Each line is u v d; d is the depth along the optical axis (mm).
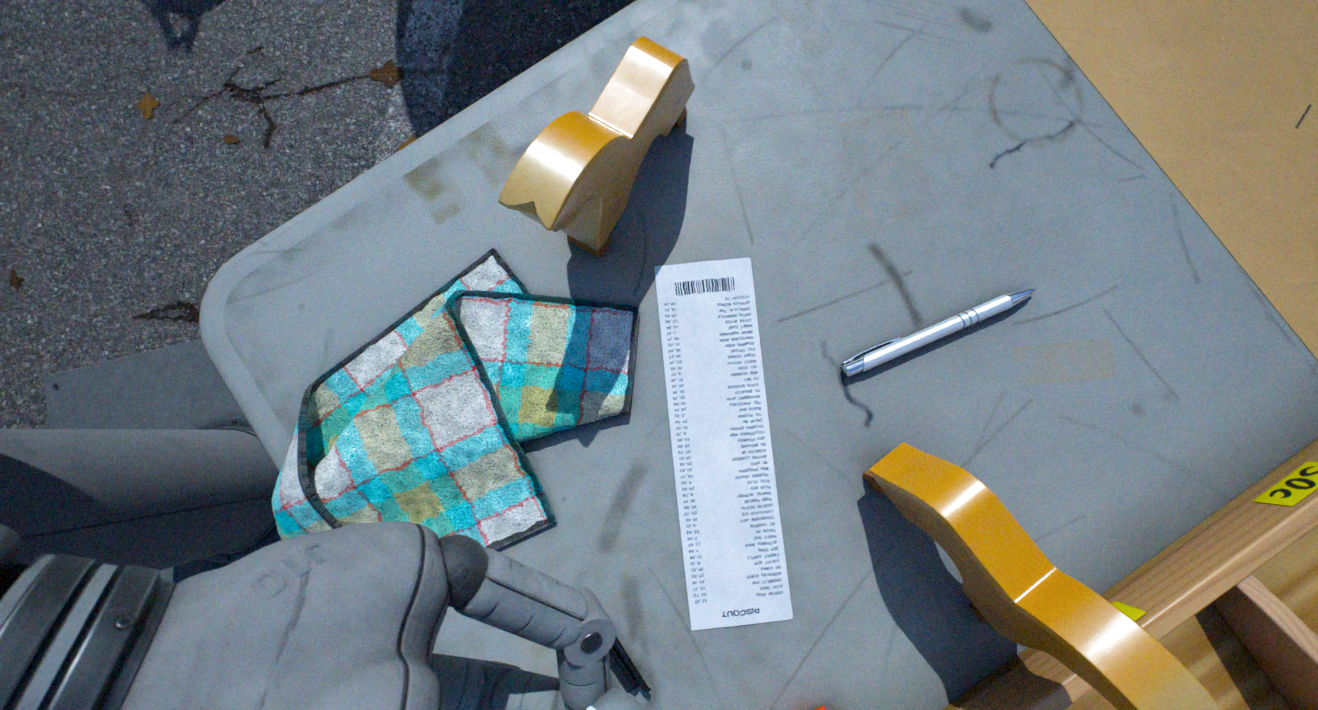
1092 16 391
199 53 1183
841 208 380
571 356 365
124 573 149
